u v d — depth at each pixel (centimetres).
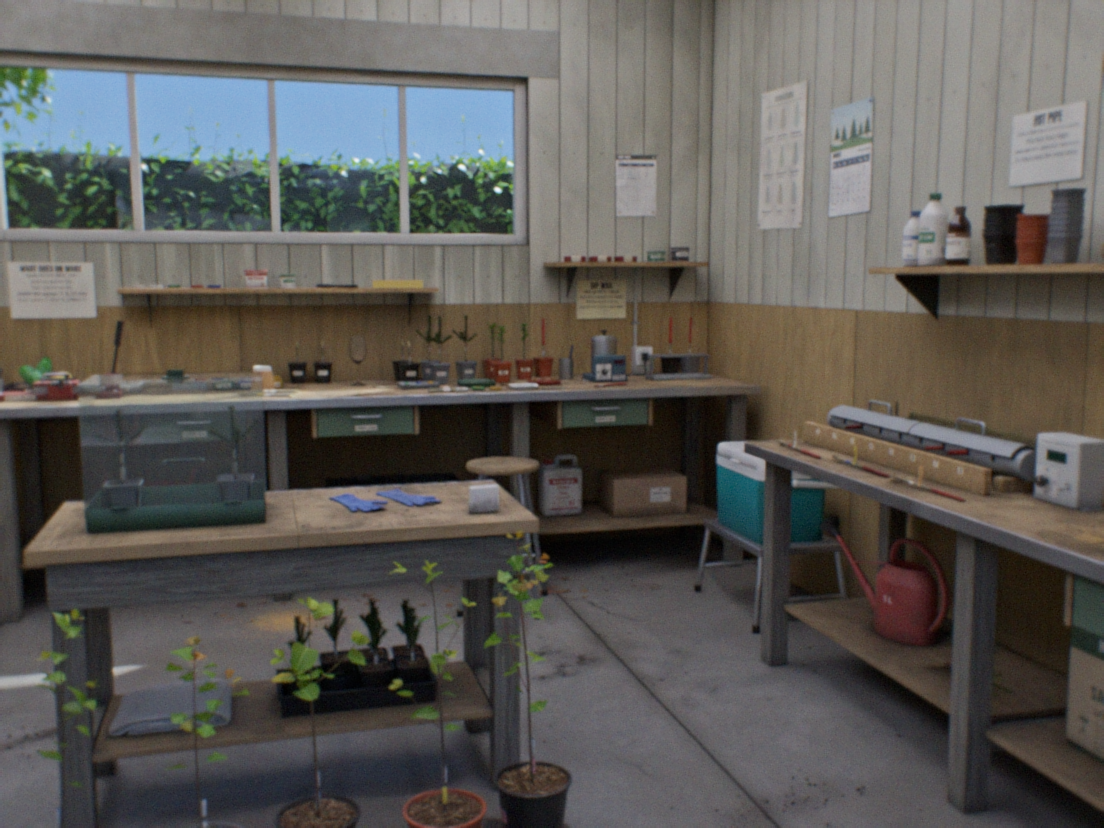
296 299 510.3
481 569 277.9
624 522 505.2
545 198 534.8
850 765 305.6
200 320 500.6
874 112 409.2
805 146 460.2
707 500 573.6
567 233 539.8
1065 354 317.7
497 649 284.9
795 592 470.3
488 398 464.6
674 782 295.1
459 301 530.2
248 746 318.5
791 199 472.7
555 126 531.7
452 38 513.7
